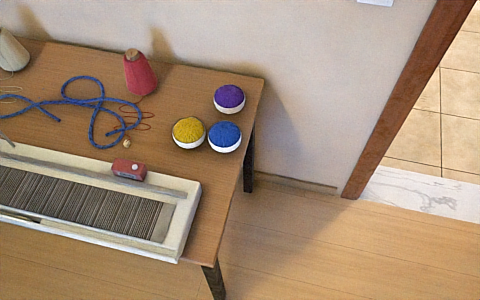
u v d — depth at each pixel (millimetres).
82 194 987
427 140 1982
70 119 1182
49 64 1299
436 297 1599
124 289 1639
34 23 1324
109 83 1252
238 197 1842
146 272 1673
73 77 1255
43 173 1024
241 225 1772
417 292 1610
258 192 1853
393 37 1021
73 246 1737
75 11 1227
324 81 1222
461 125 2024
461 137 1987
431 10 931
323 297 1607
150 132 1152
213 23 1131
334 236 1737
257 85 1235
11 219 961
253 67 1246
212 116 1178
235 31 1136
